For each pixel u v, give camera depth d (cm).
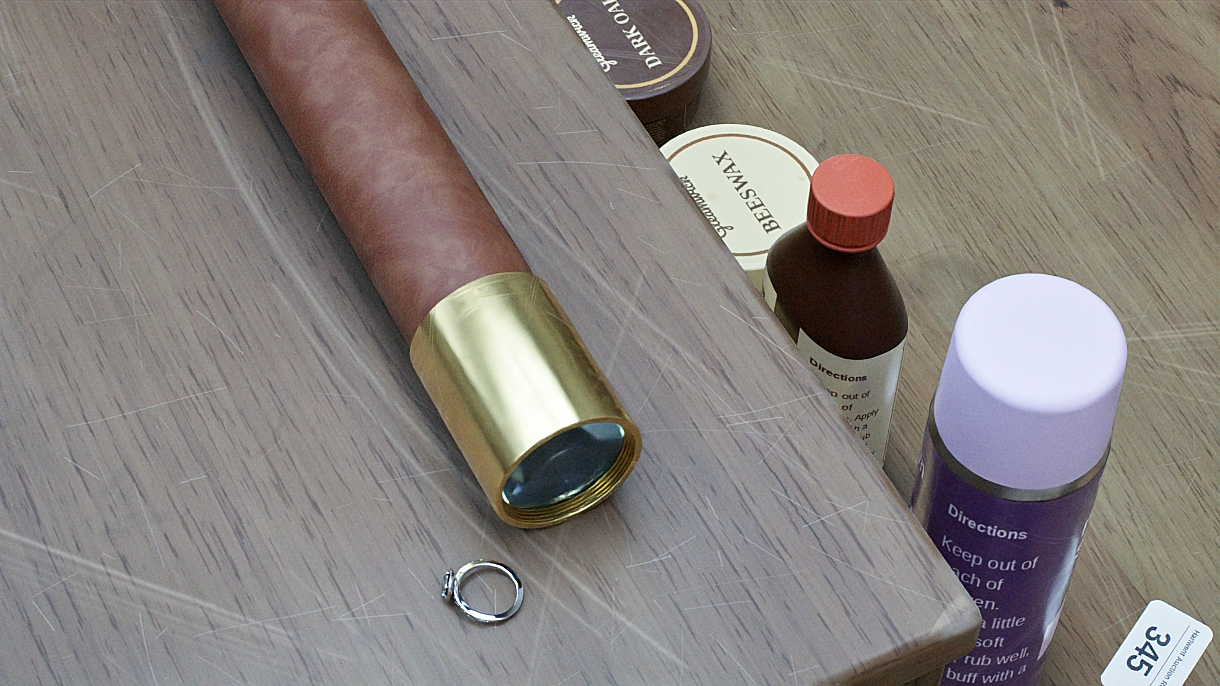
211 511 80.7
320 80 85.9
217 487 81.2
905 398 117.4
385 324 85.2
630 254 87.3
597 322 85.5
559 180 89.1
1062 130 127.4
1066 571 99.8
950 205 124.2
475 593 79.2
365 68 86.0
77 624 78.1
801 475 82.1
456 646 78.1
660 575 79.8
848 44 130.4
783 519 81.1
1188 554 112.7
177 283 86.0
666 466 82.2
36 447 81.9
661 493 81.6
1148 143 127.0
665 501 81.4
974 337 92.1
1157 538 113.2
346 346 84.6
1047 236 123.3
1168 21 132.1
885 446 111.7
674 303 86.1
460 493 81.4
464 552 80.1
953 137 126.8
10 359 83.9
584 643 78.3
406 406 83.3
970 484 94.7
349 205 84.0
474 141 90.1
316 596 79.0
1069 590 111.5
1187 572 112.2
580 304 85.9
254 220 87.7
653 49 124.2
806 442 82.9
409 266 81.7
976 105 128.2
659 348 85.0
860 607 79.3
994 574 98.0
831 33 130.8
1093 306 93.1
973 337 92.1
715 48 129.9
